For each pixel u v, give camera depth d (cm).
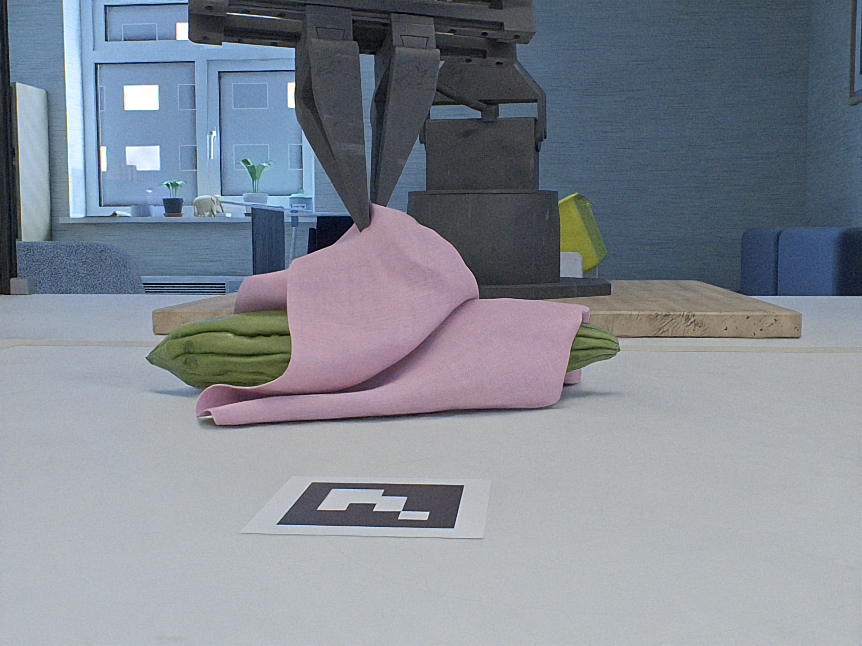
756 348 59.6
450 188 85.1
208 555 22.0
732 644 17.2
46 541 23.0
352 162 43.6
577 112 476.3
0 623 18.2
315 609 18.9
